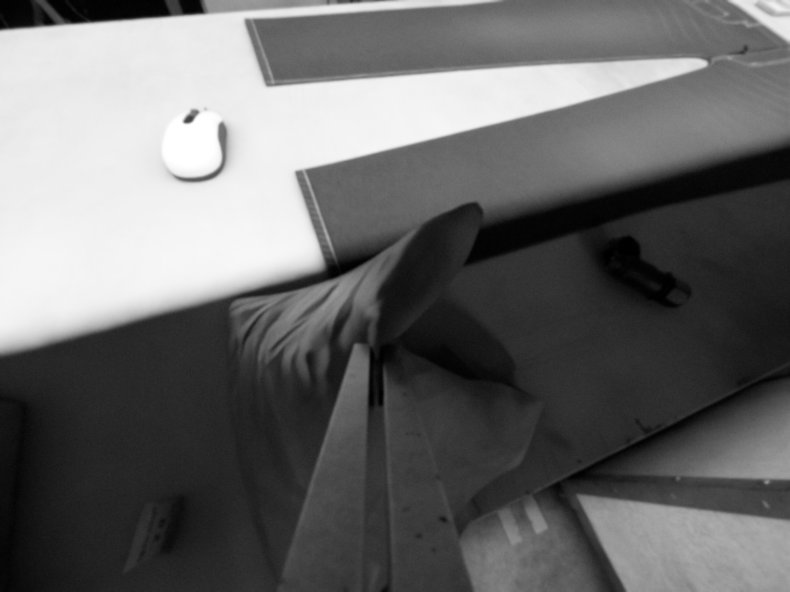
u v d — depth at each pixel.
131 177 0.382
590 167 0.452
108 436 0.261
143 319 0.306
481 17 0.624
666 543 0.593
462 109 0.495
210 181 0.389
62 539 0.230
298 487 0.187
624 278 0.353
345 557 0.061
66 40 0.489
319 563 0.060
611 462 0.815
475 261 0.367
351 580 0.057
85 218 0.351
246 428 0.214
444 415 0.192
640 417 0.305
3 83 0.435
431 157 0.435
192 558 0.231
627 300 0.363
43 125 0.407
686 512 0.538
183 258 0.339
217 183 0.389
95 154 0.393
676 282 0.342
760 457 0.519
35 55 0.467
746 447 0.577
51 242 0.334
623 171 0.455
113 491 0.245
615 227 0.412
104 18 1.912
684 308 0.365
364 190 0.397
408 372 0.160
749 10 0.769
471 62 0.551
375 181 0.405
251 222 0.367
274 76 0.483
